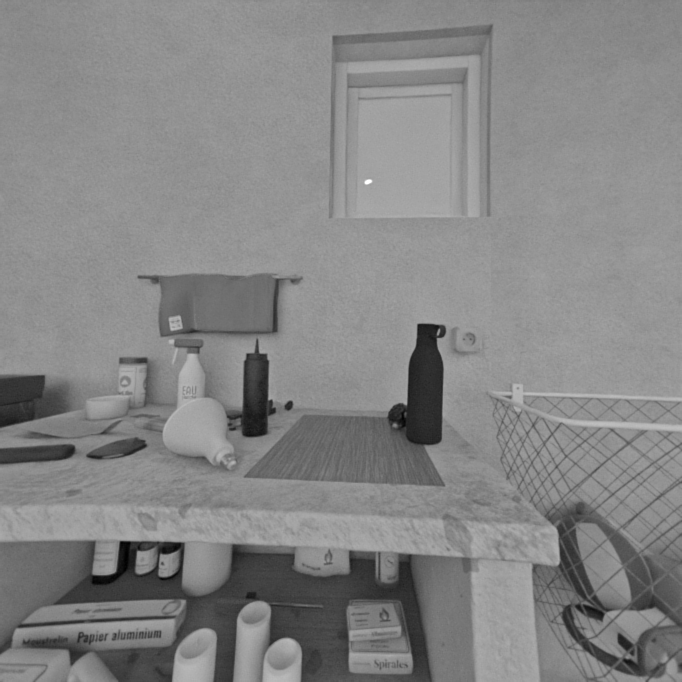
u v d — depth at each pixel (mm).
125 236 1042
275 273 1003
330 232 1000
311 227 1004
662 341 920
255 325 927
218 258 1018
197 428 507
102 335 1027
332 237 998
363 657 624
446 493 421
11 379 841
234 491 417
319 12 1043
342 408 965
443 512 373
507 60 995
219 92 1050
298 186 1015
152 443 610
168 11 1076
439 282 969
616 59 974
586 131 967
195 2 1071
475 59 1094
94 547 894
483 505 391
